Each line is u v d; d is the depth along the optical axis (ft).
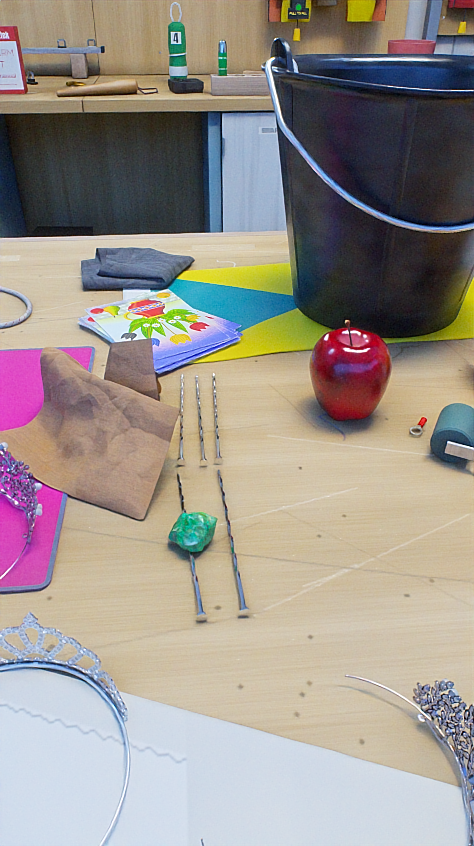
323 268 2.301
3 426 1.904
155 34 7.189
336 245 2.203
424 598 1.390
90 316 2.479
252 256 3.106
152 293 2.644
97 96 6.049
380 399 1.889
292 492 1.676
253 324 2.486
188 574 1.444
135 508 1.588
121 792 1.055
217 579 1.432
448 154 1.910
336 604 1.376
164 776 1.076
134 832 1.005
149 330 2.368
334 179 2.056
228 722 1.154
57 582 1.423
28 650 1.233
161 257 2.888
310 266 2.352
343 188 1.991
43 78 7.134
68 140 7.757
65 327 2.466
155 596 1.392
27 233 8.363
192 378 2.154
